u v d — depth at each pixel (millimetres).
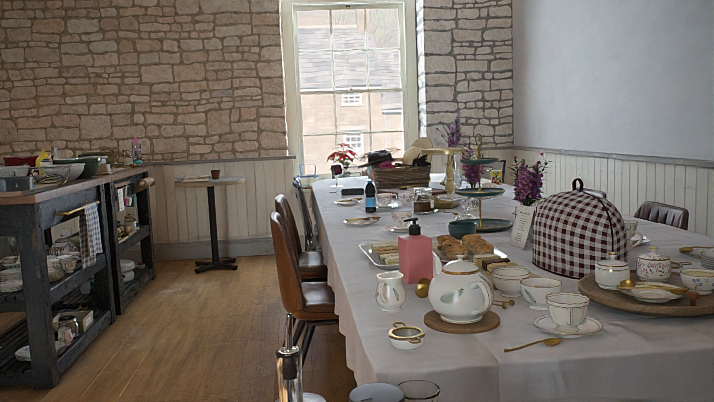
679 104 3488
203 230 5889
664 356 1176
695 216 3333
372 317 1437
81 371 3172
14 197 2793
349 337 1644
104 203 3910
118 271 4137
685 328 1279
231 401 2747
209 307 4240
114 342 3599
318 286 2897
